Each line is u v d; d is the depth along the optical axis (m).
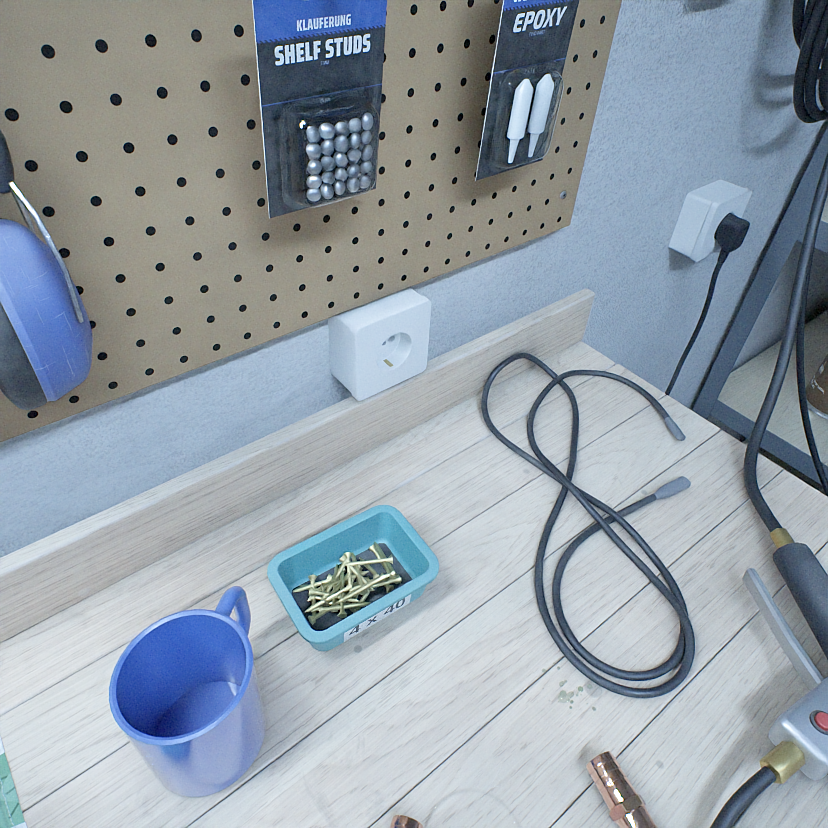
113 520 0.487
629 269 0.872
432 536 0.573
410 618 0.513
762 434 0.646
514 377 0.743
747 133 0.865
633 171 0.745
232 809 0.412
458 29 0.460
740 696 0.480
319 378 0.607
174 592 0.521
